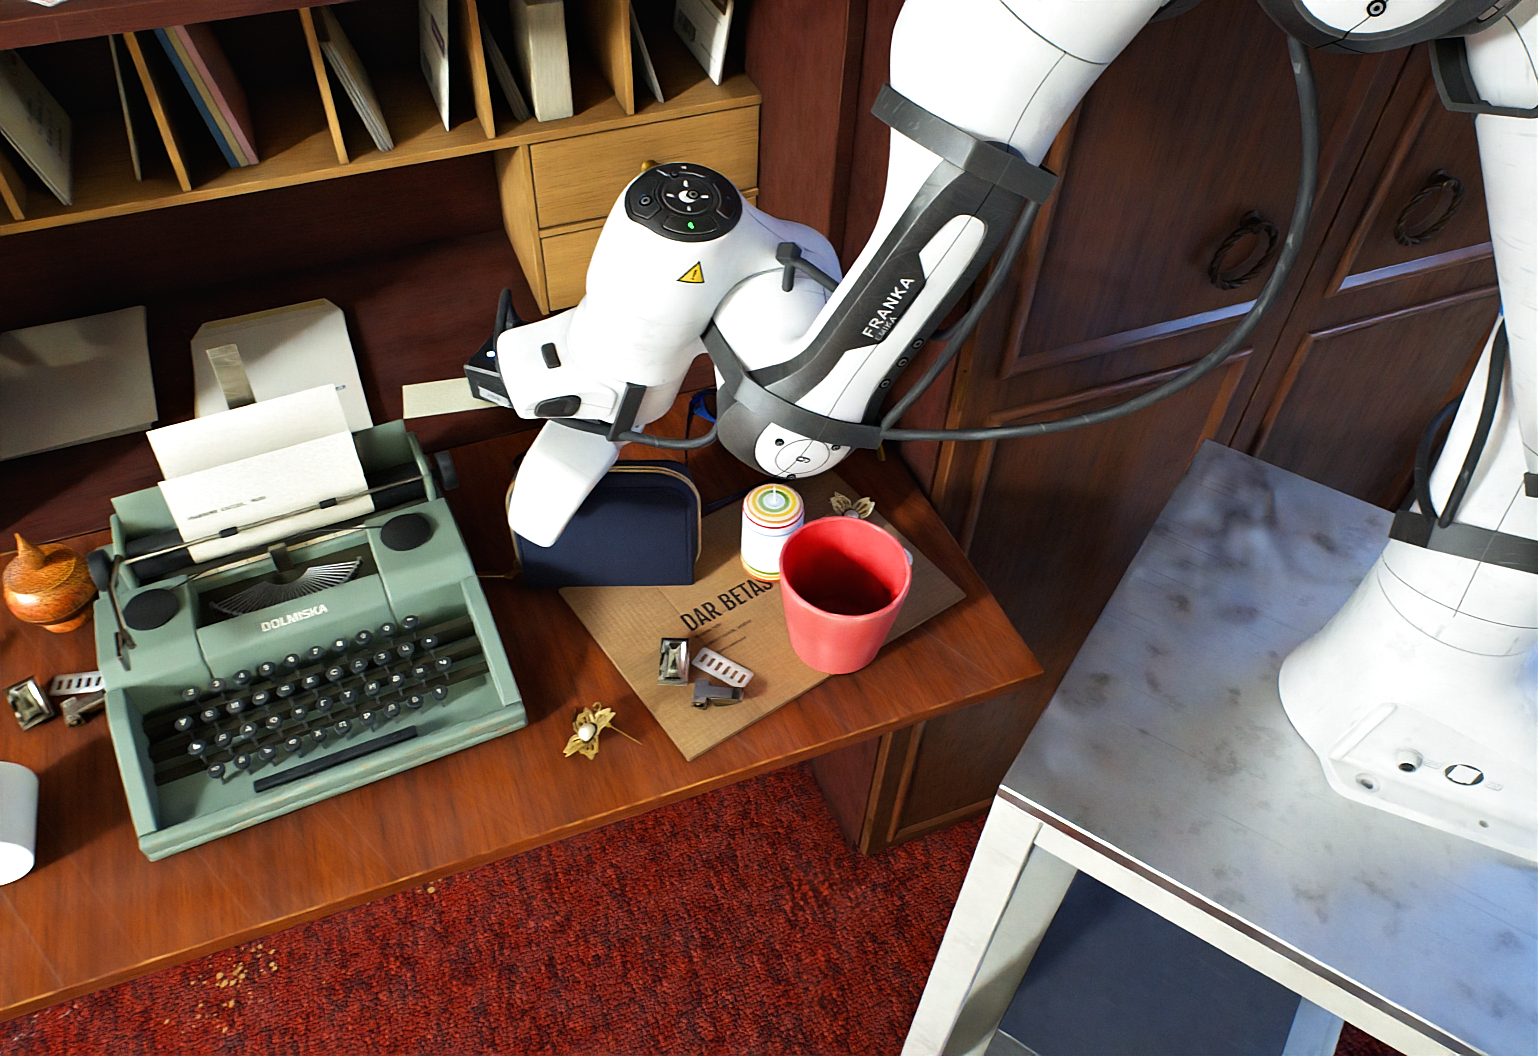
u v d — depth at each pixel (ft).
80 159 3.560
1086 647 3.026
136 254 4.136
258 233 4.242
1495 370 2.164
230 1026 4.907
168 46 3.223
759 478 3.629
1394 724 2.620
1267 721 2.873
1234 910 2.536
